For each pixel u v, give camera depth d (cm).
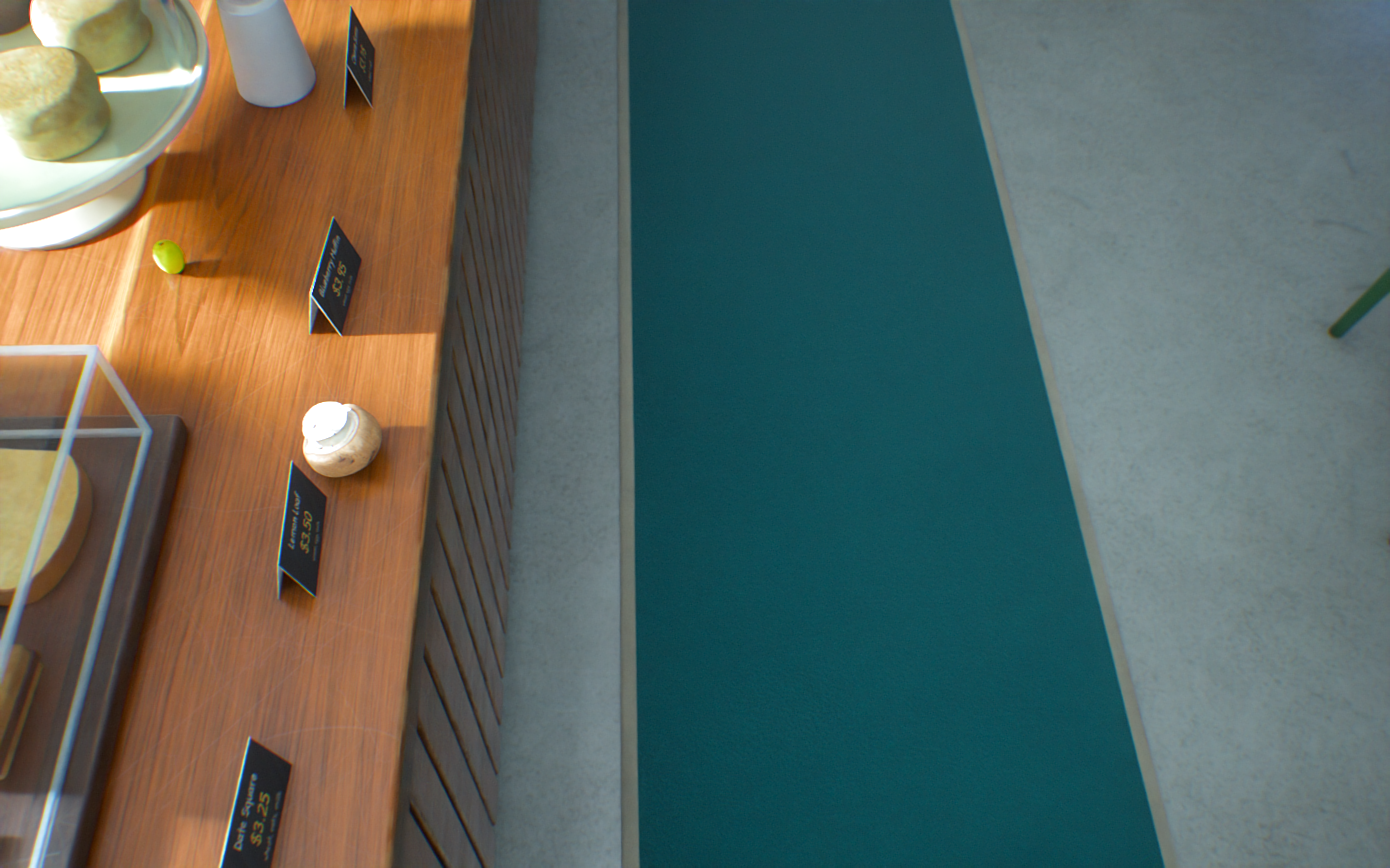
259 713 66.9
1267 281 209.3
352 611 70.4
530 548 176.5
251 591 71.0
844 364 196.4
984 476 185.0
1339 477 187.0
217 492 74.6
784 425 189.3
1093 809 156.8
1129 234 214.7
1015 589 174.3
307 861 62.5
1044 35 245.0
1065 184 221.3
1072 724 163.2
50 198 73.8
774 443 187.3
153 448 74.2
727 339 198.6
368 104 94.5
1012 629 170.8
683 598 172.2
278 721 66.6
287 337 81.5
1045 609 172.6
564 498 181.4
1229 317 204.5
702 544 177.1
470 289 127.7
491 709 139.6
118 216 86.6
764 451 186.5
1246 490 185.3
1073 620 171.8
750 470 184.5
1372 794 159.3
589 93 231.8
